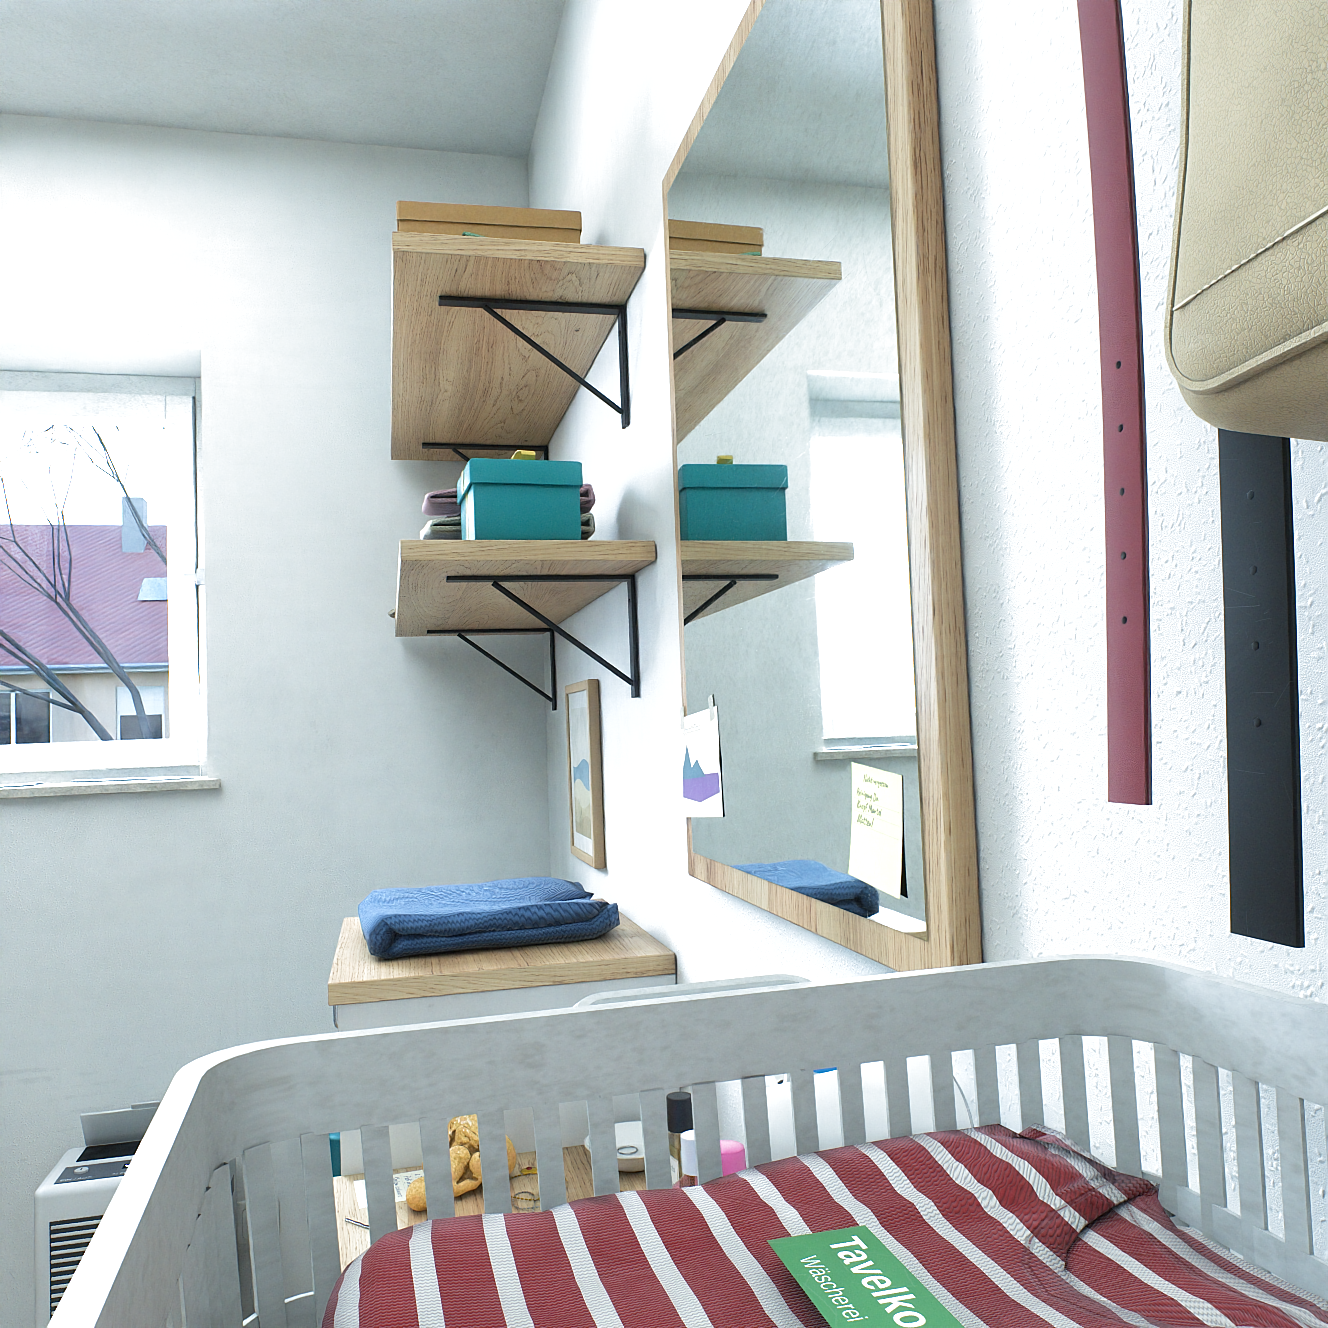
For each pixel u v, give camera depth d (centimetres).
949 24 65.4
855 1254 30.5
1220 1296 30.6
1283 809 35.3
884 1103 57.9
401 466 235.9
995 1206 35.5
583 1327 29.1
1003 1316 29.1
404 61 209.4
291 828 226.3
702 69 114.5
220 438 227.6
